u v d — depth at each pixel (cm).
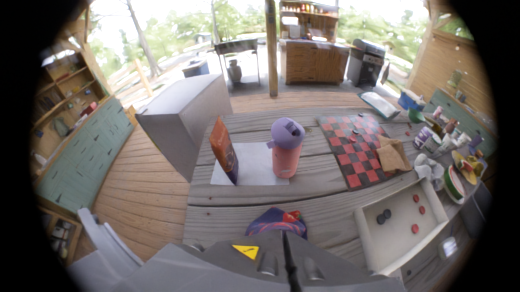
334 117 56.2
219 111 83.9
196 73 212.6
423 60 125.6
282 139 27.2
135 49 2507.3
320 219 29.6
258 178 39.2
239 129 54.5
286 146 27.9
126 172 130.4
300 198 34.2
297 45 188.6
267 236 7.0
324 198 33.3
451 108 80.9
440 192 23.3
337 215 29.5
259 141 49.3
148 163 140.3
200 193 36.5
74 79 67.5
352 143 45.2
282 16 185.4
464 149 31.1
